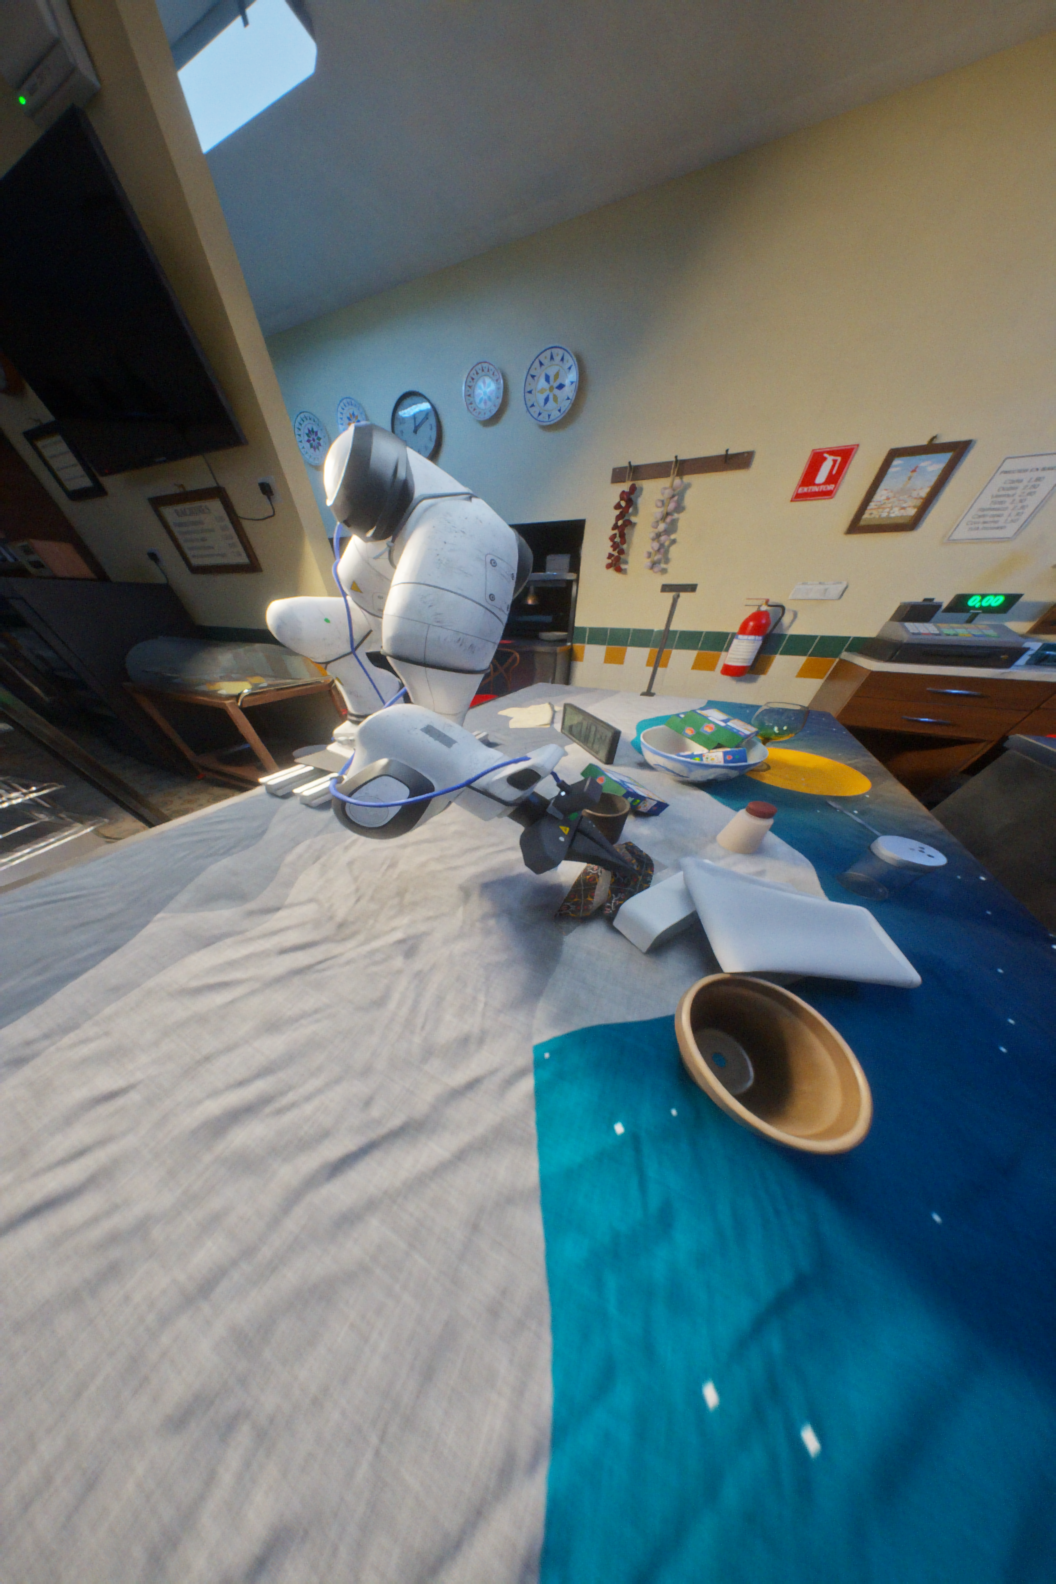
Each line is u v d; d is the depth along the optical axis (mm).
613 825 505
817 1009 330
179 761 1909
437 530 269
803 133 1088
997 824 732
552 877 486
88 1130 248
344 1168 233
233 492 1241
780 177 1145
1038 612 1532
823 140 1083
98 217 769
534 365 1620
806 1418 163
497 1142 245
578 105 1054
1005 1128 256
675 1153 242
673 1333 182
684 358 1457
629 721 1156
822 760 879
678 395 1528
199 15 903
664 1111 262
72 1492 147
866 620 1768
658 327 1432
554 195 1286
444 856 523
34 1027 307
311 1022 314
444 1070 283
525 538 3894
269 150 1170
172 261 877
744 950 276
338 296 1716
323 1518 144
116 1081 273
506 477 1964
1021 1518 146
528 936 399
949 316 1185
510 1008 327
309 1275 196
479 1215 216
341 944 386
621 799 537
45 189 767
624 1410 164
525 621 3788
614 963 370
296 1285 193
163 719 1680
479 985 346
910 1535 143
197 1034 304
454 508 270
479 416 1815
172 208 812
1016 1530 144
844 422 1406
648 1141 247
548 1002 333
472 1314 186
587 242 1366
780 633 1940
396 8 887
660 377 1515
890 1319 186
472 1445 157
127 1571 136
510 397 1742
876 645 1633
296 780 705
